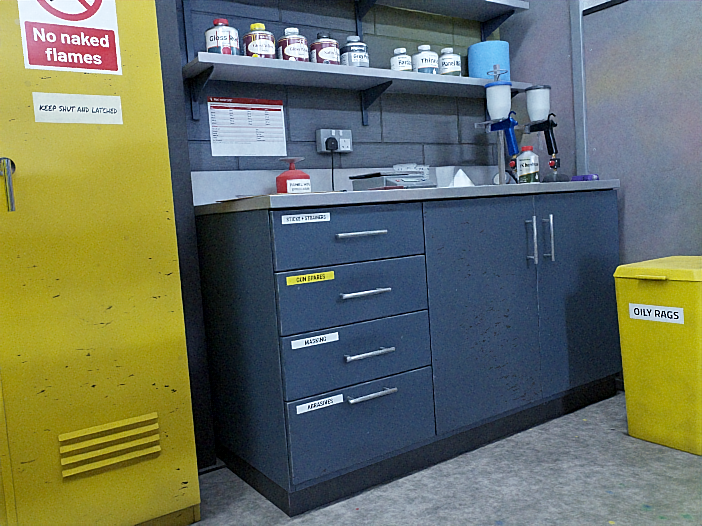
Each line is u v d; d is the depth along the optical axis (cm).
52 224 147.3
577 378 236.3
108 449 155.6
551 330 226.7
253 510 176.4
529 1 282.2
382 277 181.6
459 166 283.0
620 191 254.2
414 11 268.3
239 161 223.6
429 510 169.4
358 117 252.9
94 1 151.3
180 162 199.1
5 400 142.6
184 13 209.4
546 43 276.9
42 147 145.6
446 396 197.5
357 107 252.5
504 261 211.4
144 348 160.3
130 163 157.2
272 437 173.8
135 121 157.6
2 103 140.8
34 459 146.3
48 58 145.9
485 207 205.5
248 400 185.5
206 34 202.0
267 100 229.0
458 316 199.6
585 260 237.3
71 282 150.0
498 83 237.2
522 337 217.6
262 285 169.2
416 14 269.0
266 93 229.0
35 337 145.8
